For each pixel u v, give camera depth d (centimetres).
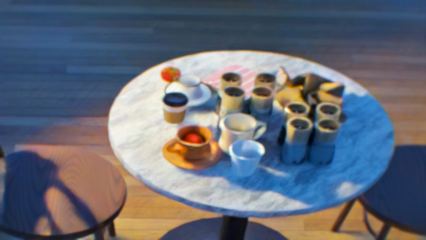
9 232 277.1
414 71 406.3
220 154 258.2
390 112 386.9
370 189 293.2
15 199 284.5
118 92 387.9
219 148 259.8
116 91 388.2
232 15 428.4
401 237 340.1
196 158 254.7
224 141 257.7
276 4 436.0
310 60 408.1
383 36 422.8
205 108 273.2
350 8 436.6
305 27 424.6
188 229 335.2
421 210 288.5
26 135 368.0
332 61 408.5
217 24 423.1
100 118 376.6
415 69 407.3
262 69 286.7
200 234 332.7
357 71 404.4
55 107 380.1
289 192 251.5
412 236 340.6
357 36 421.8
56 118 375.5
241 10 431.4
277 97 274.3
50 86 388.7
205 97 273.7
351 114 274.3
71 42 409.5
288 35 419.9
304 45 415.4
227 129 253.1
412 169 301.0
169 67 278.7
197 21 424.1
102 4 430.0
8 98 382.5
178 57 405.5
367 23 429.1
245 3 435.4
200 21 424.2
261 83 260.2
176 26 420.7
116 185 289.6
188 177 253.7
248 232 334.7
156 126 267.0
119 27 418.5
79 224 278.0
